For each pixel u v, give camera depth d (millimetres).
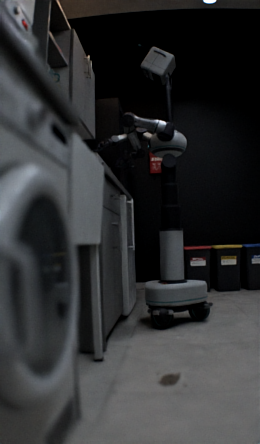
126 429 881
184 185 3950
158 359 1499
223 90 3972
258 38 3292
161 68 2279
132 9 2865
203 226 3897
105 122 3086
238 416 911
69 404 863
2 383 459
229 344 1661
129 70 4077
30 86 683
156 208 3968
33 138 698
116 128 3071
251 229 3836
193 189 3936
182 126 3997
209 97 3985
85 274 1630
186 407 1005
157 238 3944
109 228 1855
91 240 1331
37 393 535
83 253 1637
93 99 2975
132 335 1937
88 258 1633
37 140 721
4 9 491
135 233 3975
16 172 559
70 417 858
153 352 1606
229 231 3862
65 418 815
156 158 3964
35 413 628
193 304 2212
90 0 2707
